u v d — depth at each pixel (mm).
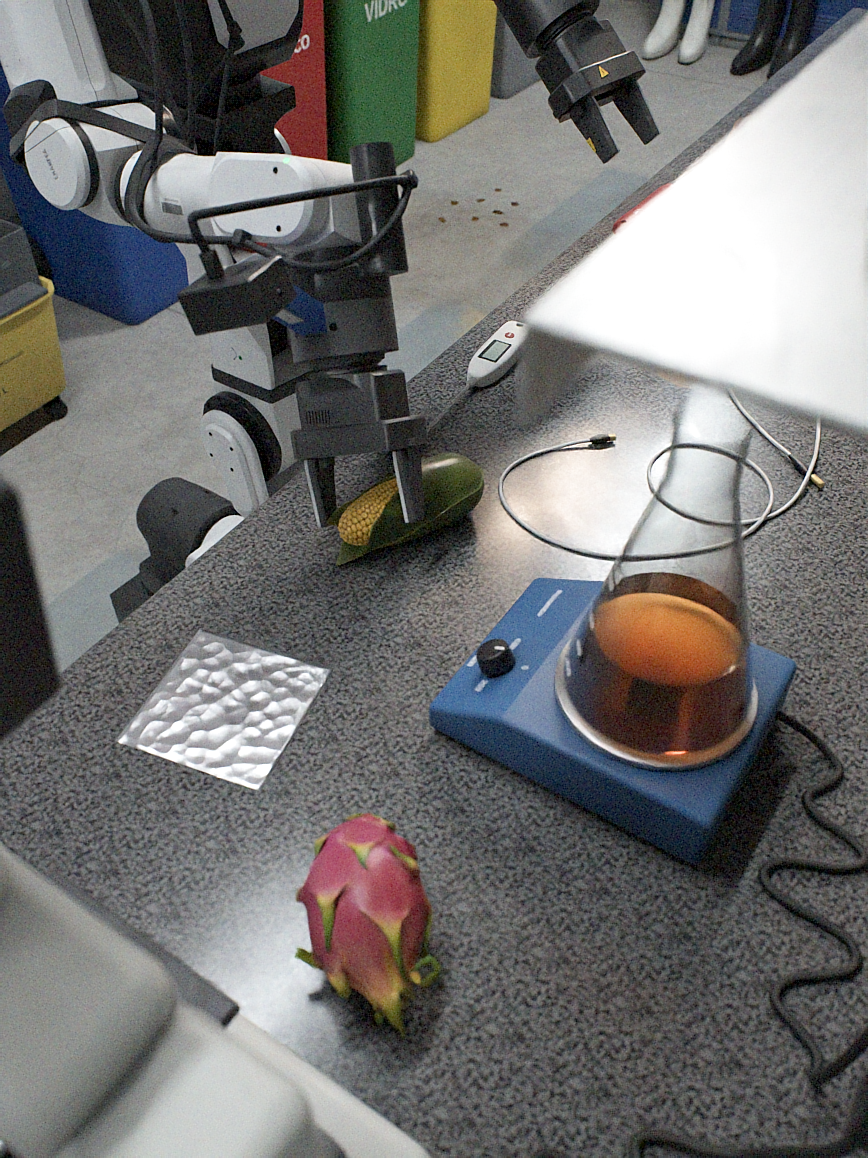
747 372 217
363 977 562
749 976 611
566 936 631
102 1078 308
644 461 967
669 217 269
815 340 225
